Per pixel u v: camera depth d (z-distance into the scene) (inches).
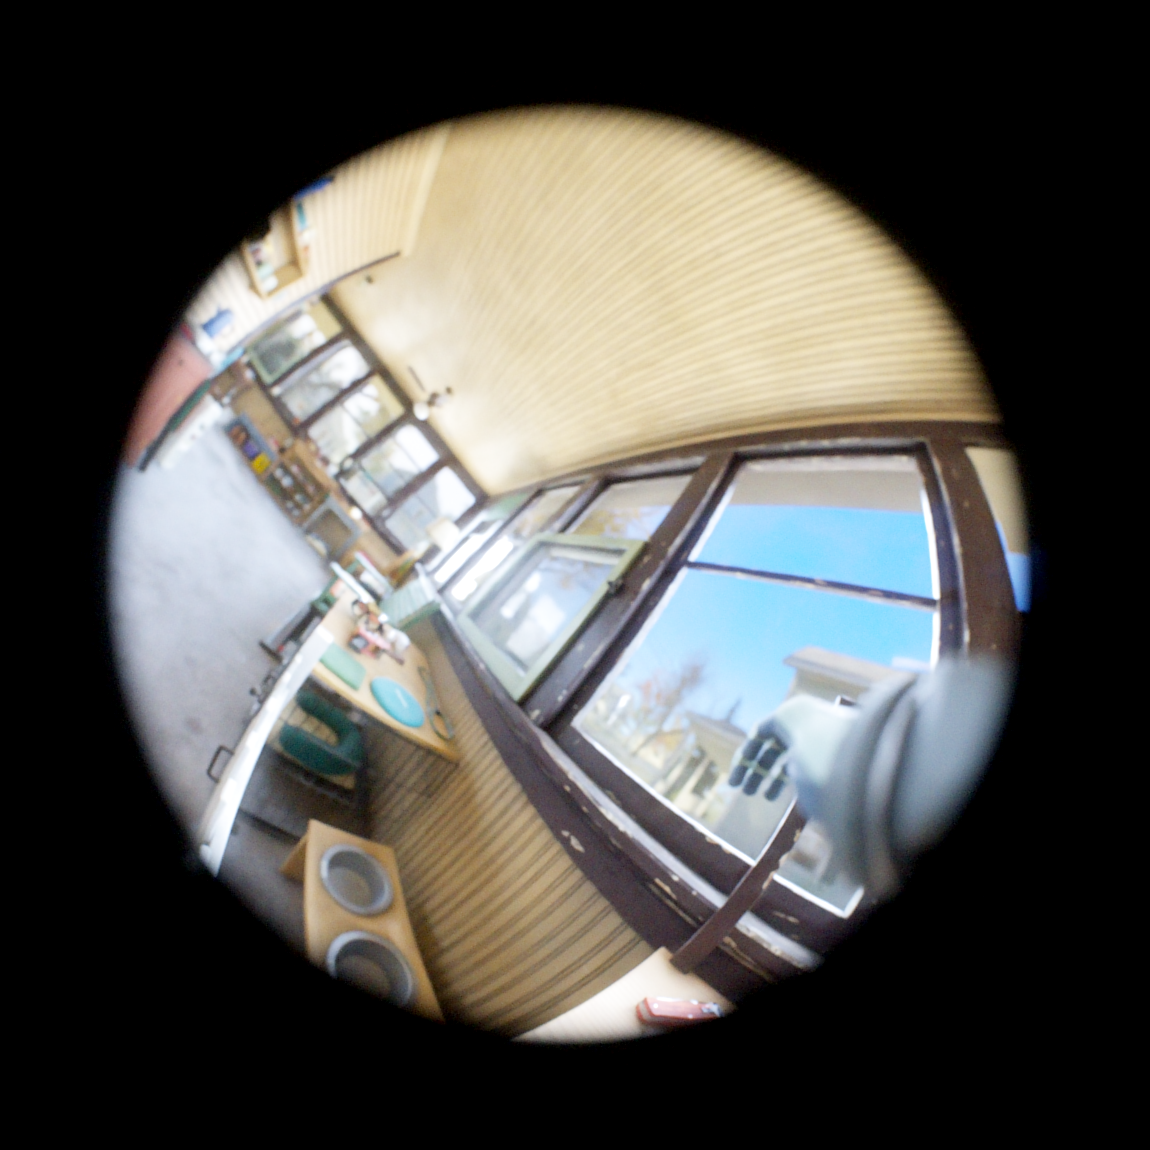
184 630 21.40
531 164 22.65
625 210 26.72
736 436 51.41
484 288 57.71
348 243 34.56
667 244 29.30
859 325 20.32
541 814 21.08
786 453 40.61
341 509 120.40
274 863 12.25
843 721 2.62
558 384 75.42
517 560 69.62
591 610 39.03
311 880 10.24
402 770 36.58
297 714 33.60
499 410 104.52
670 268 32.97
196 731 14.91
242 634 36.12
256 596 48.69
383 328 101.77
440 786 28.16
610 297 44.56
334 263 37.76
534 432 102.11
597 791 21.20
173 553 24.93
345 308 103.28
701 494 44.51
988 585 8.29
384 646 35.39
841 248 13.50
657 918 10.42
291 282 28.96
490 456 142.40
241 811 13.50
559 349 64.22
